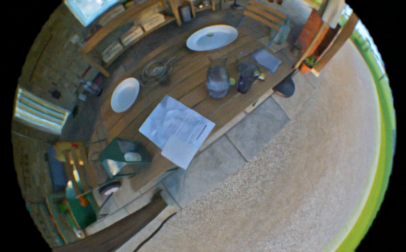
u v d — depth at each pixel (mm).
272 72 514
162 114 529
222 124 491
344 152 925
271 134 1149
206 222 1038
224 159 1155
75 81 1359
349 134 948
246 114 1221
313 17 571
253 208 1016
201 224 1037
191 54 588
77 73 1289
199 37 609
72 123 1594
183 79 557
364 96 922
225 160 1152
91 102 1576
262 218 975
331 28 433
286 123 1150
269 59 528
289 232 861
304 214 885
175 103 533
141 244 470
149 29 1476
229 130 1208
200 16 1721
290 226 883
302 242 752
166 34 1664
